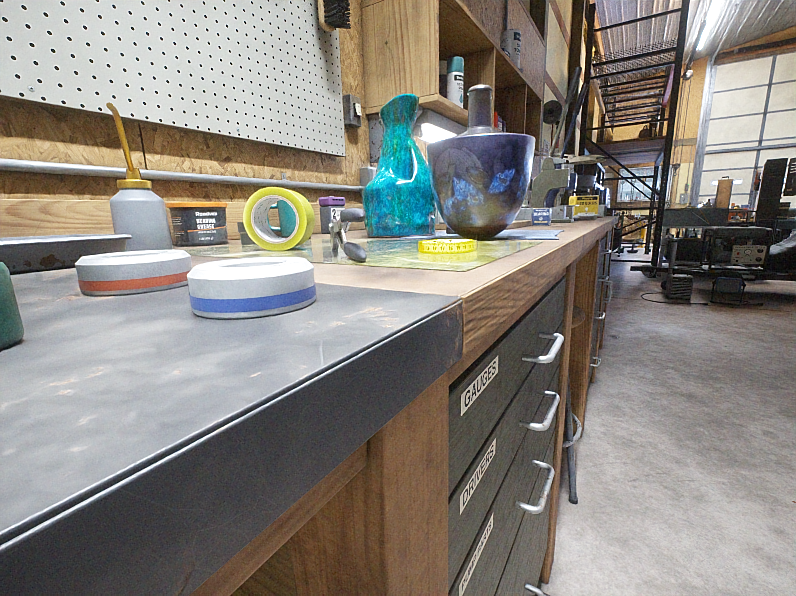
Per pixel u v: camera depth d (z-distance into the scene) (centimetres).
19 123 59.5
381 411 16.0
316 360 13.4
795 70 837.4
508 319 43.2
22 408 10.5
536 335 57.9
